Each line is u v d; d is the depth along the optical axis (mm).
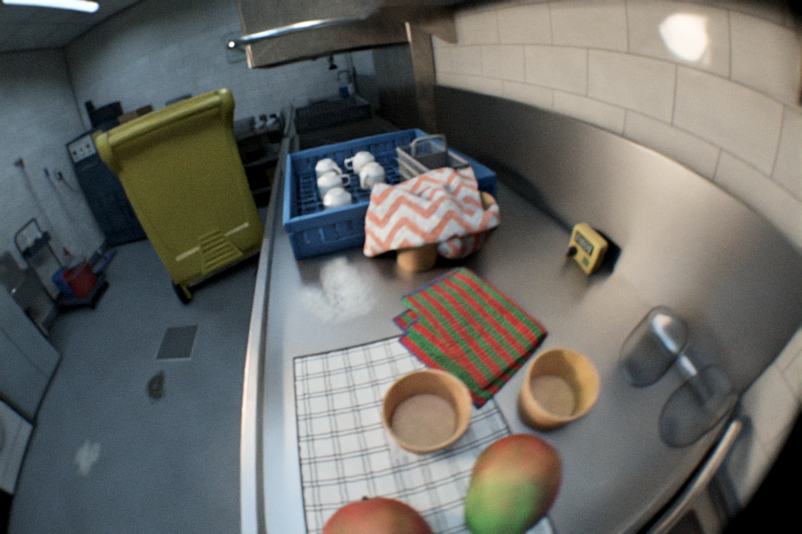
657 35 192
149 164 1429
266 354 421
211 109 1545
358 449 270
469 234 475
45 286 1742
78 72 2301
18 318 1057
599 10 283
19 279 1304
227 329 1601
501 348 332
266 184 2957
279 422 315
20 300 1218
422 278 515
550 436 214
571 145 466
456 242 476
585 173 443
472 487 168
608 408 204
